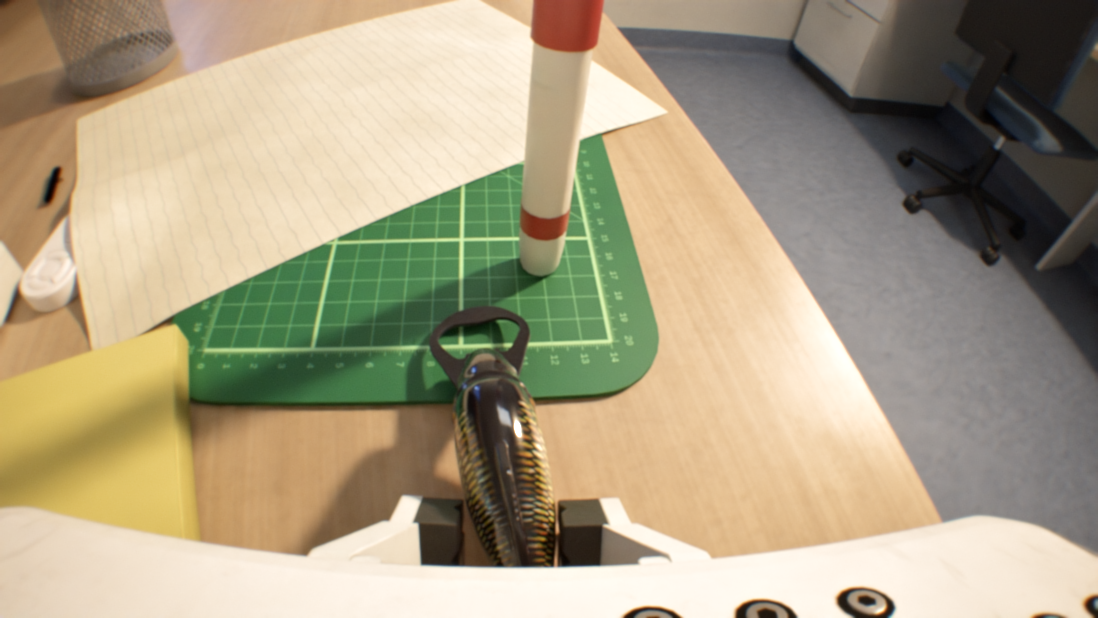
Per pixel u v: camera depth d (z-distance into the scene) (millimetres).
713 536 144
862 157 1787
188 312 169
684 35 2098
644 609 63
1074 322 1364
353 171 227
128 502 114
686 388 177
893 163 1801
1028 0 1032
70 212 184
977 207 1535
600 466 155
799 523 148
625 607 64
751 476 157
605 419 166
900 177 1741
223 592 57
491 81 291
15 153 222
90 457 120
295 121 248
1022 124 1205
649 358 180
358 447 150
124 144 232
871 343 1200
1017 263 1519
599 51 340
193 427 144
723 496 152
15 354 146
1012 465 1001
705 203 243
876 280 1352
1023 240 1621
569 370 174
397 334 175
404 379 164
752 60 2217
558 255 192
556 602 65
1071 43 949
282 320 172
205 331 165
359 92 270
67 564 53
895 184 1702
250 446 144
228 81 278
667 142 273
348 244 199
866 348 1188
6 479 109
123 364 140
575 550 108
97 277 169
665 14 2007
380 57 301
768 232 235
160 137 237
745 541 144
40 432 121
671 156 265
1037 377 1188
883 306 1289
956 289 1378
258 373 158
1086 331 1344
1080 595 52
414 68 291
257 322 170
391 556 96
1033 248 1600
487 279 195
